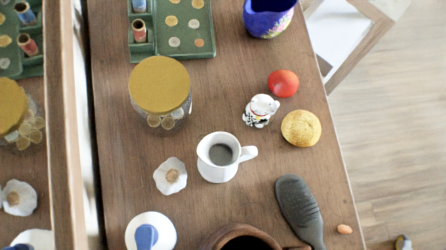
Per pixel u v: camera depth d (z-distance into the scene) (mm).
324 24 1517
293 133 728
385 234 1538
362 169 1613
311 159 747
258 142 748
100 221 713
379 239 1530
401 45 1821
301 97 785
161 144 729
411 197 1595
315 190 730
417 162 1646
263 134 754
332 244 702
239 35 815
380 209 1568
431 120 1714
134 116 741
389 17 993
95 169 740
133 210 688
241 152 646
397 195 1593
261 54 806
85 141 686
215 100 766
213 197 708
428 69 1795
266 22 729
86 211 615
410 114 1713
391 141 1664
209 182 716
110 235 671
